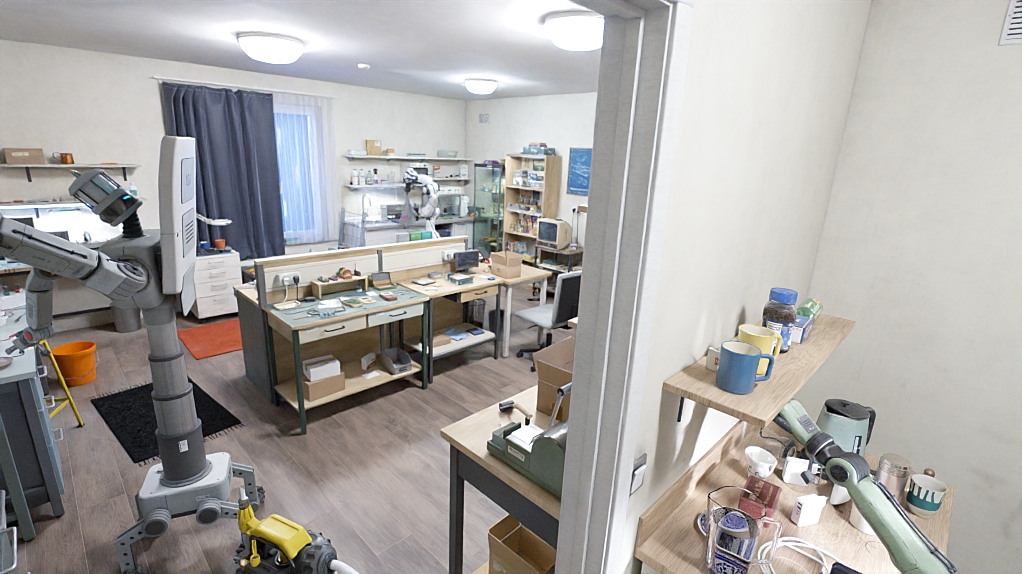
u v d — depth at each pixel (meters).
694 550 1.174
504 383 3.868
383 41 3.409
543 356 1.836
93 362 3.576
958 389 1.633
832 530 1.256
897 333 1.730
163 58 4.478
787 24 1.124
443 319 4.375
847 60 1.572
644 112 0.817
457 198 7.274
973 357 1.592
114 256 1.594
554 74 4.502
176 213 1.632
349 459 2.841
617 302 0.920
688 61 0.833
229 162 5.089
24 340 1.927
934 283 1.633
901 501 1.376
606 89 0.861
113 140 4.444
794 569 1.129
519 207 6.419
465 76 4.862
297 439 3.010
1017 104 1.425
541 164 6.334
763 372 1.124
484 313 5.520
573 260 6.247
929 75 1.554
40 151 3.995
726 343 1.065
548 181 6.028
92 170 1.631
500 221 7.073
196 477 2.026
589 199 0.934
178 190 1.641
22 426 2.147
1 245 1.265
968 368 1.606
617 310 0.924
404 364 3.720
